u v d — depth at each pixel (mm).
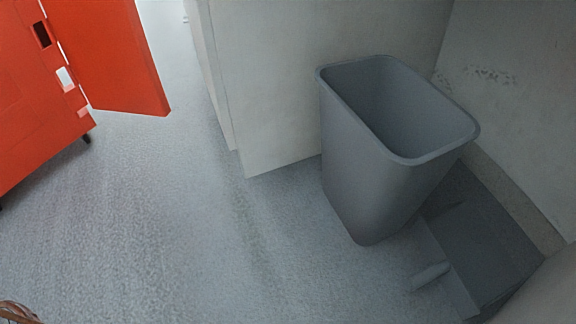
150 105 617
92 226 565
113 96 623
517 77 440
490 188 605
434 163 329
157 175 673
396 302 453
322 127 479
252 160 625
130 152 733
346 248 535
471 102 580
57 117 605
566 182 387
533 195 471
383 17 485
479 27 483
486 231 532
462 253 502
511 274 455
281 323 438
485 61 502
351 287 479
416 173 324
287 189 638
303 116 593
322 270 505
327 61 513
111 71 558
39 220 567
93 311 429
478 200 593
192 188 644
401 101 477
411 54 588
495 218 555
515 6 384
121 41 487
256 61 454
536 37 369
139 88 581
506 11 407
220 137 762
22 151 552
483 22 468
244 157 607
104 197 624
